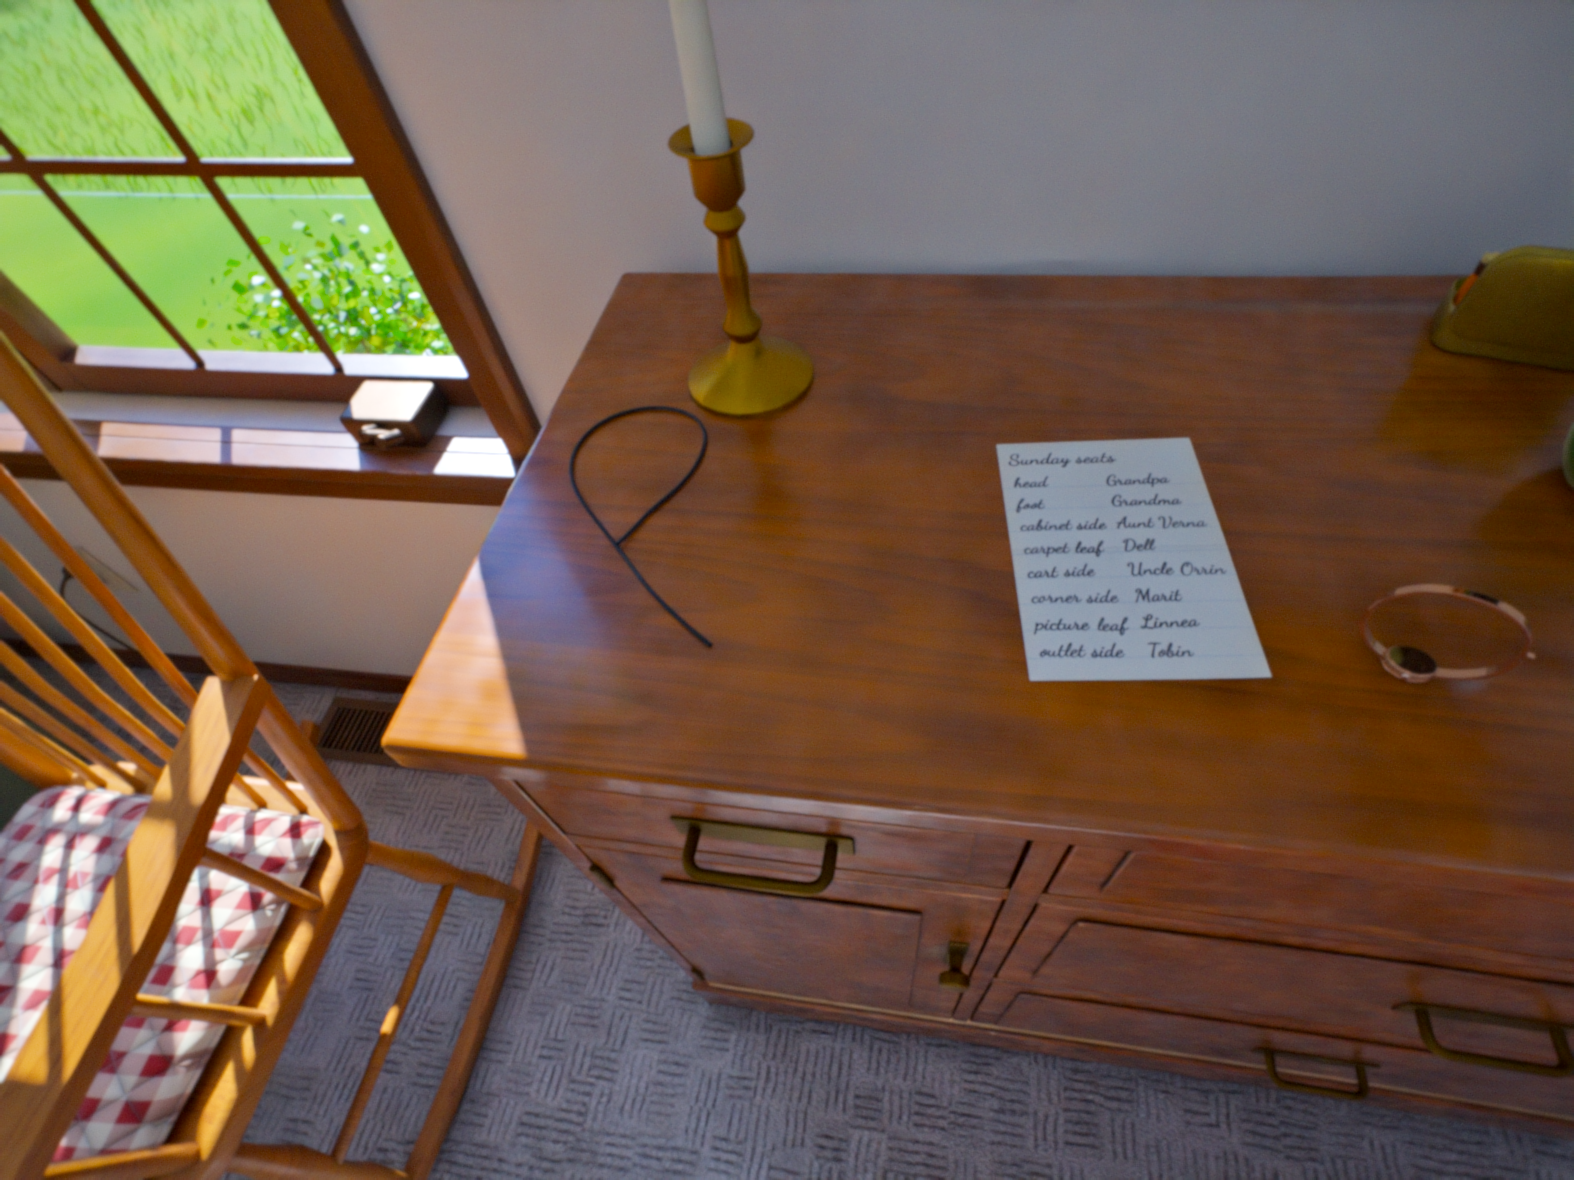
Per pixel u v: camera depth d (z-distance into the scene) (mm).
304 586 1243
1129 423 512
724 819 483
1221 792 369
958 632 432
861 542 474
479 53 566
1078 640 422
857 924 643
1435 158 532
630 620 456
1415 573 428
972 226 614
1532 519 442
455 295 723
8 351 505
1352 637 409
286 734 766
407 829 1352
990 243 623
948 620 437
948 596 446
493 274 715
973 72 528
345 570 1184
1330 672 399
